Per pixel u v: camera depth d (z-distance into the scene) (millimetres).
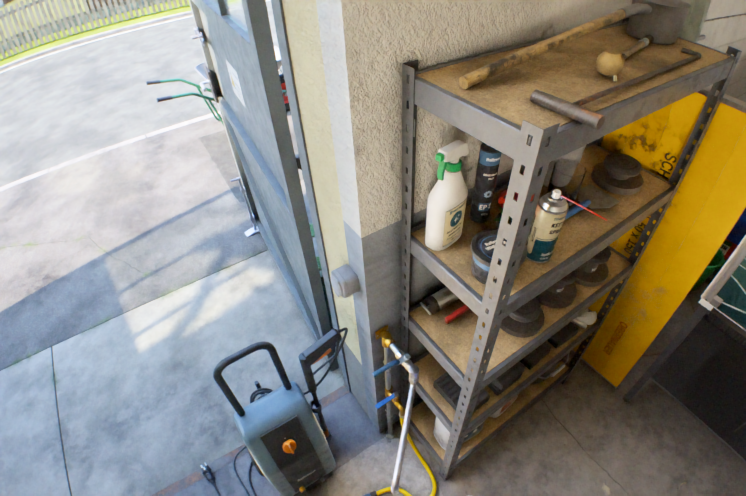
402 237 1020
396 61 726
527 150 567
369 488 1627
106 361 2076
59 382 1971
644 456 1661
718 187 1062
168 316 2303
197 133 3980
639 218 1061
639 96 660
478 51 826
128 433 1786
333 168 919
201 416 1860
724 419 1534
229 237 2806
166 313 2320
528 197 612
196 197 3169
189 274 2551
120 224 2946
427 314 1237
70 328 2237
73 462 1666
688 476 1575
